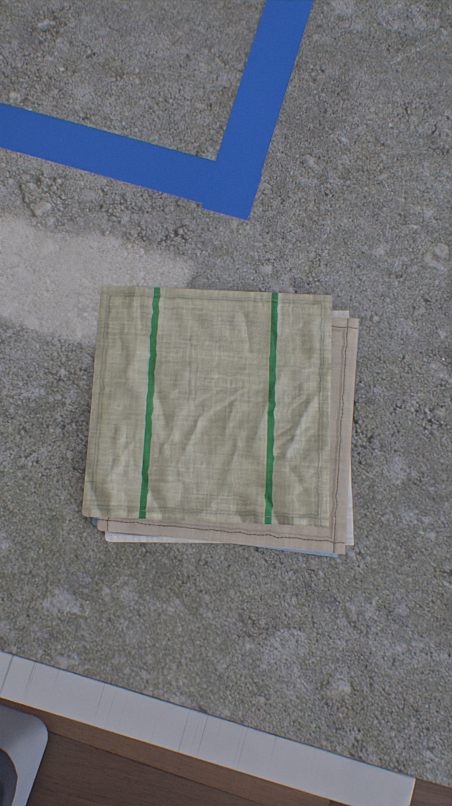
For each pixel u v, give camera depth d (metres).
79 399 0.601
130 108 0.653
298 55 0.663
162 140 0.647
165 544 0.578
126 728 0.555
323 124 0.650
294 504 0.580
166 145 0.646
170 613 0.568
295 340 0.606
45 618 0.567
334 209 0.634
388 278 0.622
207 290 0.617
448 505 0.584
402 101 0.654
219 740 0.553
